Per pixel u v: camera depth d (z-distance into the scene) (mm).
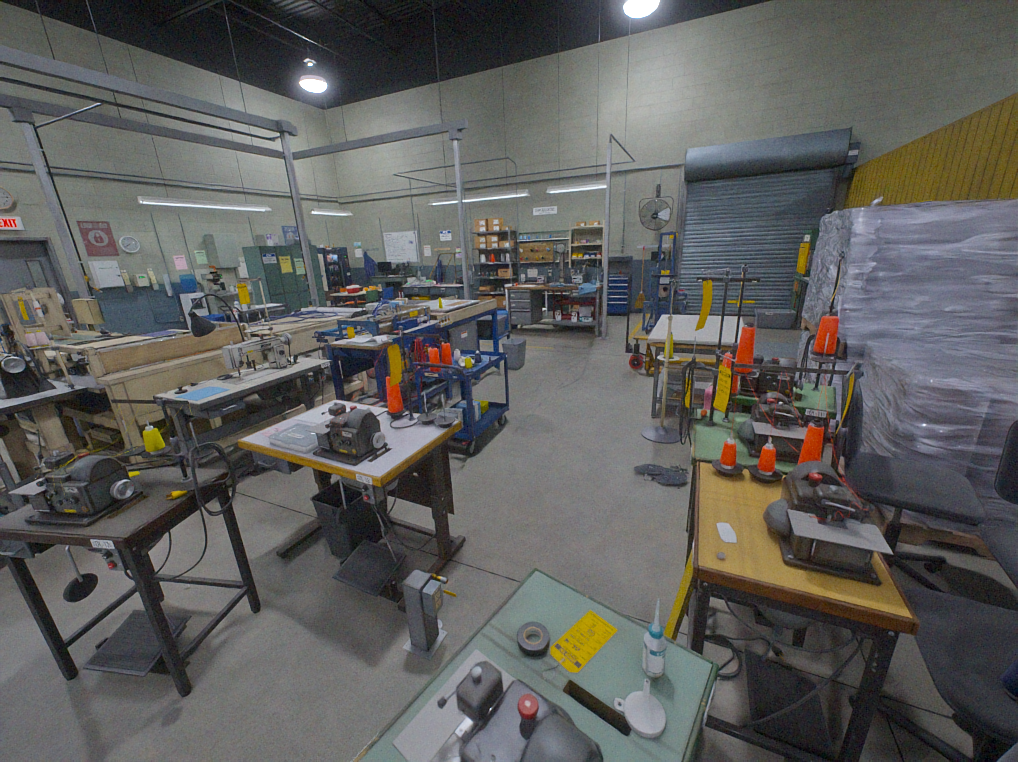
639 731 757
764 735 1292
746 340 1779
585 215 9539
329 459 1834
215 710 1559
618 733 762
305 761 1389
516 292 7796
